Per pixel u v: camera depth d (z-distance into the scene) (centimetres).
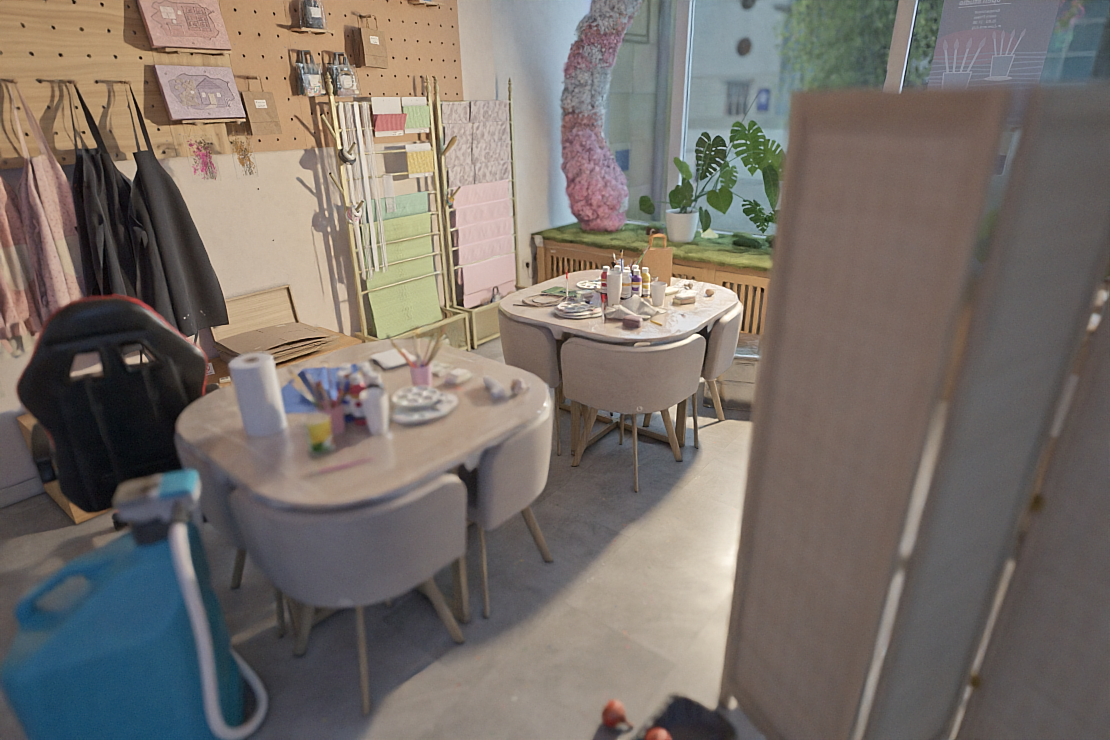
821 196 124.2
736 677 182.6
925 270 106.1
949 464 112.7
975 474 122.3
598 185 509.8
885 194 110.8
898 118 105.4
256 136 340.5
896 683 138.3
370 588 173.4
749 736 181.9
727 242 490.9
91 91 280.3
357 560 167.4
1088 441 130.0
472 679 201.4
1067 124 94.8
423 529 175.8
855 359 123.1
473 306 501.9
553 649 212.0
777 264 137.7
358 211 382.8
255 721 182.3
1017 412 122.7
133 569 153.9
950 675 156.1
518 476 206.7
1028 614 147.8
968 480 121.5
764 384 148.4
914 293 108.8
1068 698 143.0
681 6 488.1
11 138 263.1
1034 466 136.3
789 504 148.4
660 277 340.5
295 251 377.6
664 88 635.0
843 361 126.0
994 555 143.4
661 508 284.4
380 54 375.4
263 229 359.3
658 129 650.9
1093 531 132.2
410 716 189.6
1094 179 106.5
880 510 123.5
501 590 238.1
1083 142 100.2
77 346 200.1
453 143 423.1
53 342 196.4
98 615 148.3
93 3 273.7
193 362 222.8
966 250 98.2
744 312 467.2
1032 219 100.0
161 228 305.4
